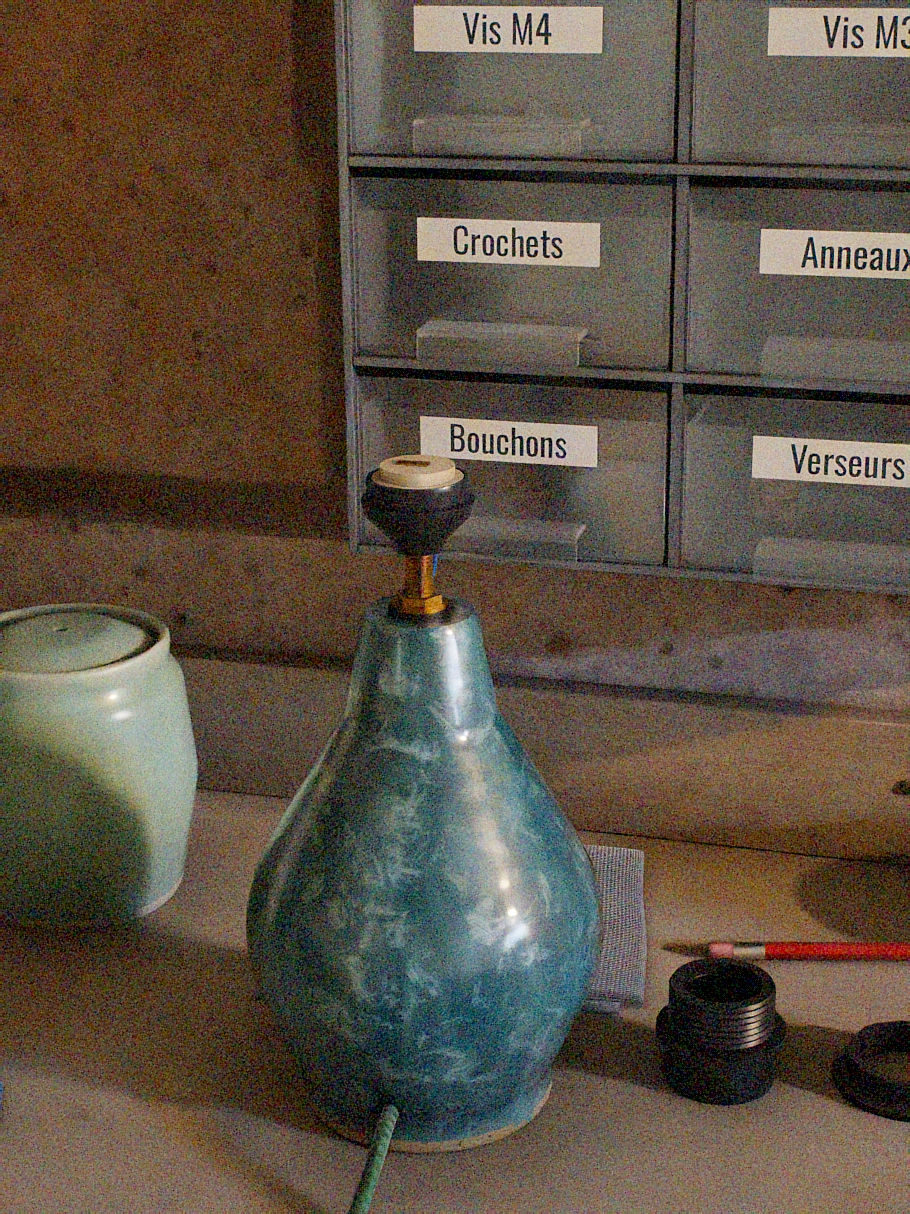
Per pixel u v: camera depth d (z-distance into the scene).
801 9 0.725
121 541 1.042
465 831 0.712
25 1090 0.790
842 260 0.748
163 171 0.976
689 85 0.747
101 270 1.001
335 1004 0.713
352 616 1.022
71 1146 0.755
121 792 0.886
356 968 0.707
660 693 0.977
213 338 0.996
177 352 1.003
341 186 0.792
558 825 0.742
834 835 0.964
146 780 0.893
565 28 0.749
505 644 1.003
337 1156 0.747
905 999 0.847
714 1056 0.767
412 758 0.714
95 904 0.903
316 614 1.028
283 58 0.945
